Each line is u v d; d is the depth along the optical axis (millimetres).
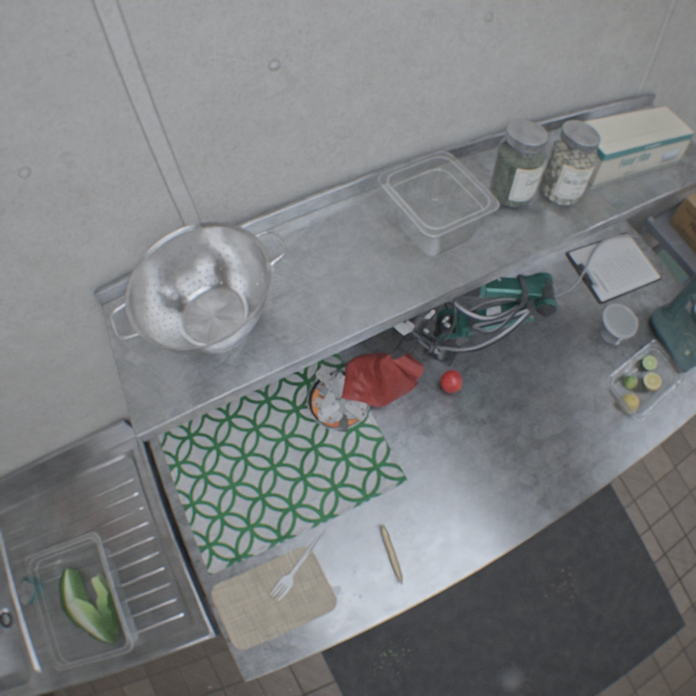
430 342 1148
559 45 843
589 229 914
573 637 1761
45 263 732
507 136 815
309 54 662
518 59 840
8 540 1182
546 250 897
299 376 1397
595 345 1409
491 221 919
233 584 1136
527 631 1795
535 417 1314
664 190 965
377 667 1763
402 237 905
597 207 936
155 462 1428
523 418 1315
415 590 1120
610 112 1086
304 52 656
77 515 1225
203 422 1341
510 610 1844
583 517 2006
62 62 486
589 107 1063
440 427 1314
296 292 856
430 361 1405
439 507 1215
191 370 794
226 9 541
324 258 888
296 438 1313
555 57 870
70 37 465
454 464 1265
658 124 925
